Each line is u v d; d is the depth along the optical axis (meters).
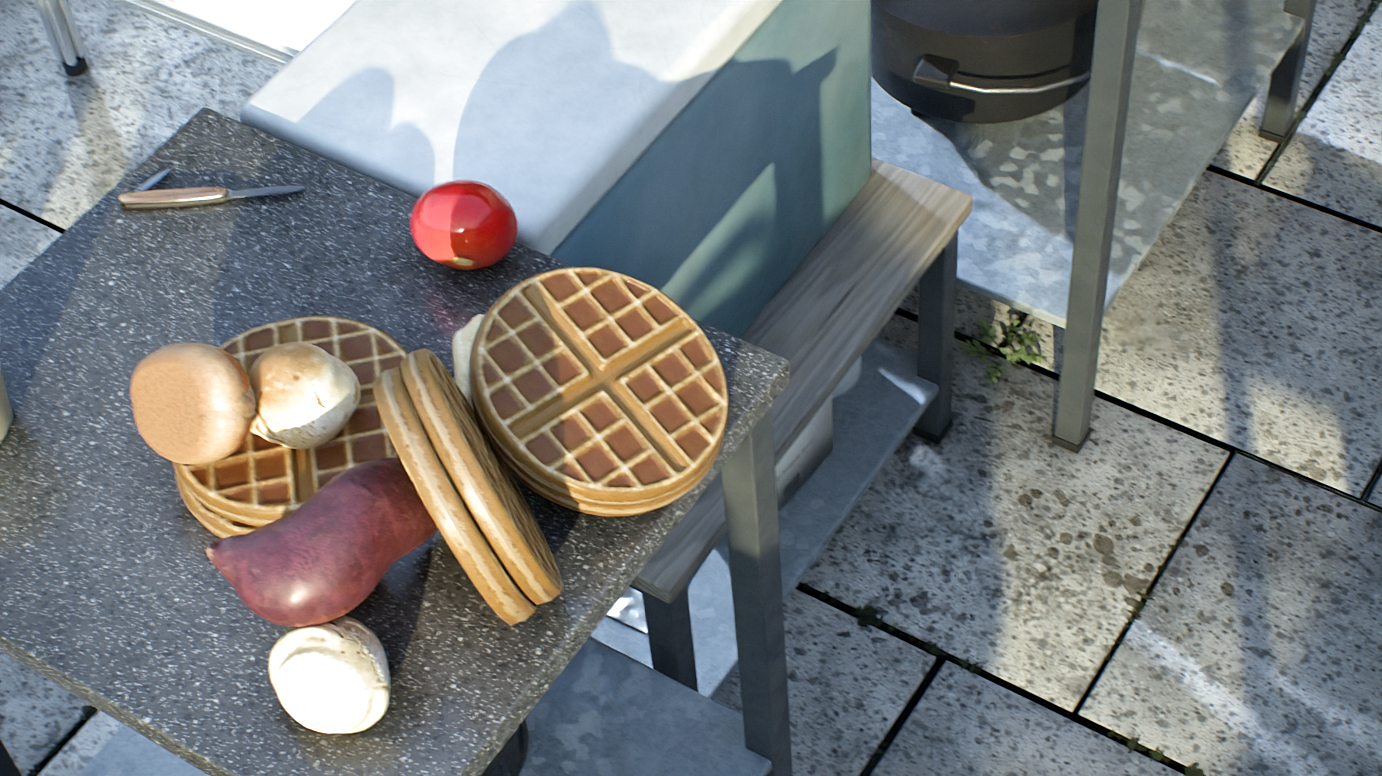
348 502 1.293
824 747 2.157
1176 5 2.549
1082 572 2.274
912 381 2.329
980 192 2.368
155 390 1.396
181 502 1.452
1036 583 2.269
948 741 2.152
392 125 1.698
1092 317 2.208
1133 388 2.434
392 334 1.539
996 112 2.351
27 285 1.596
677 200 1.802
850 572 2.295
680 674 1.986
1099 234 2.116
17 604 1.405
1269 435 2.377
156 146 2.810
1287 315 2.489
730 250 1.935
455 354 1.454
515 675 1.343
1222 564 2.268
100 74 2.912
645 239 1.779
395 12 1.789
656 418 1.405
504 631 1.366
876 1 2.298
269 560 1.276
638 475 1.378
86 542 1.435
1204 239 2.576
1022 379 2.453
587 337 1.419
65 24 2.860
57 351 1.550
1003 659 2.211
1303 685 2.166
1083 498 2.338
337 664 1.281
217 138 1.687
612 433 1.387
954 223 2.124
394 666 1.354
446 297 1.559
